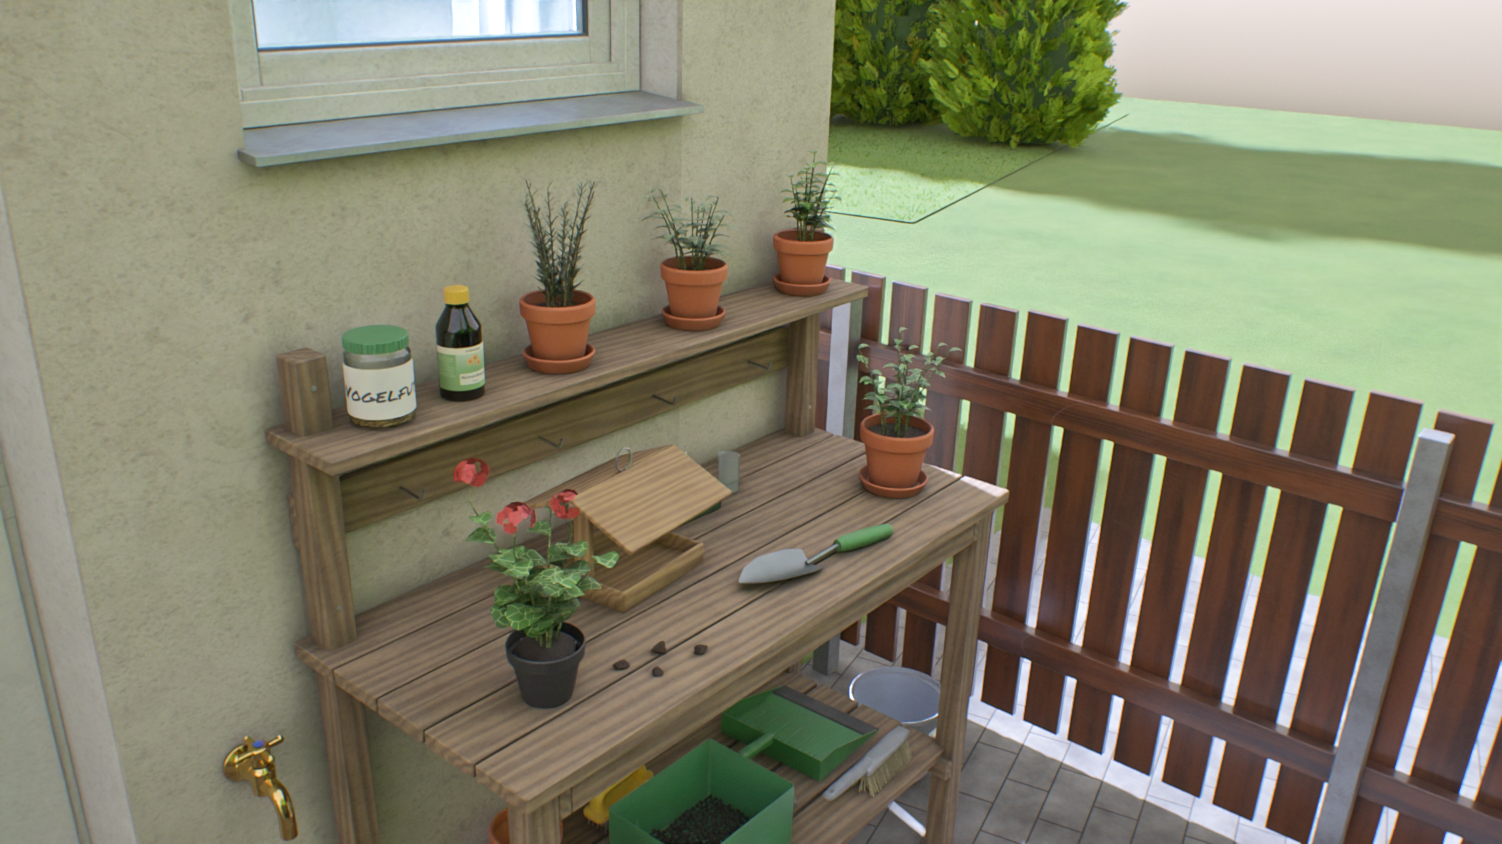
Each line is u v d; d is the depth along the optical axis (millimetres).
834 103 12598
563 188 1822
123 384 1375
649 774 2217
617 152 1890
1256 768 2479
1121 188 9926
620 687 1572
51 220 1268
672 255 2054
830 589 1831
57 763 1622
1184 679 2531
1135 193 9734
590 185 1864
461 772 1982
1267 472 2260
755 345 2272
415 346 1685
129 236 1336
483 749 1441
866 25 12312
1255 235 8378
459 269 1709
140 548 1443
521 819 1418
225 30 1359
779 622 1737
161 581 1476
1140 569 3690
